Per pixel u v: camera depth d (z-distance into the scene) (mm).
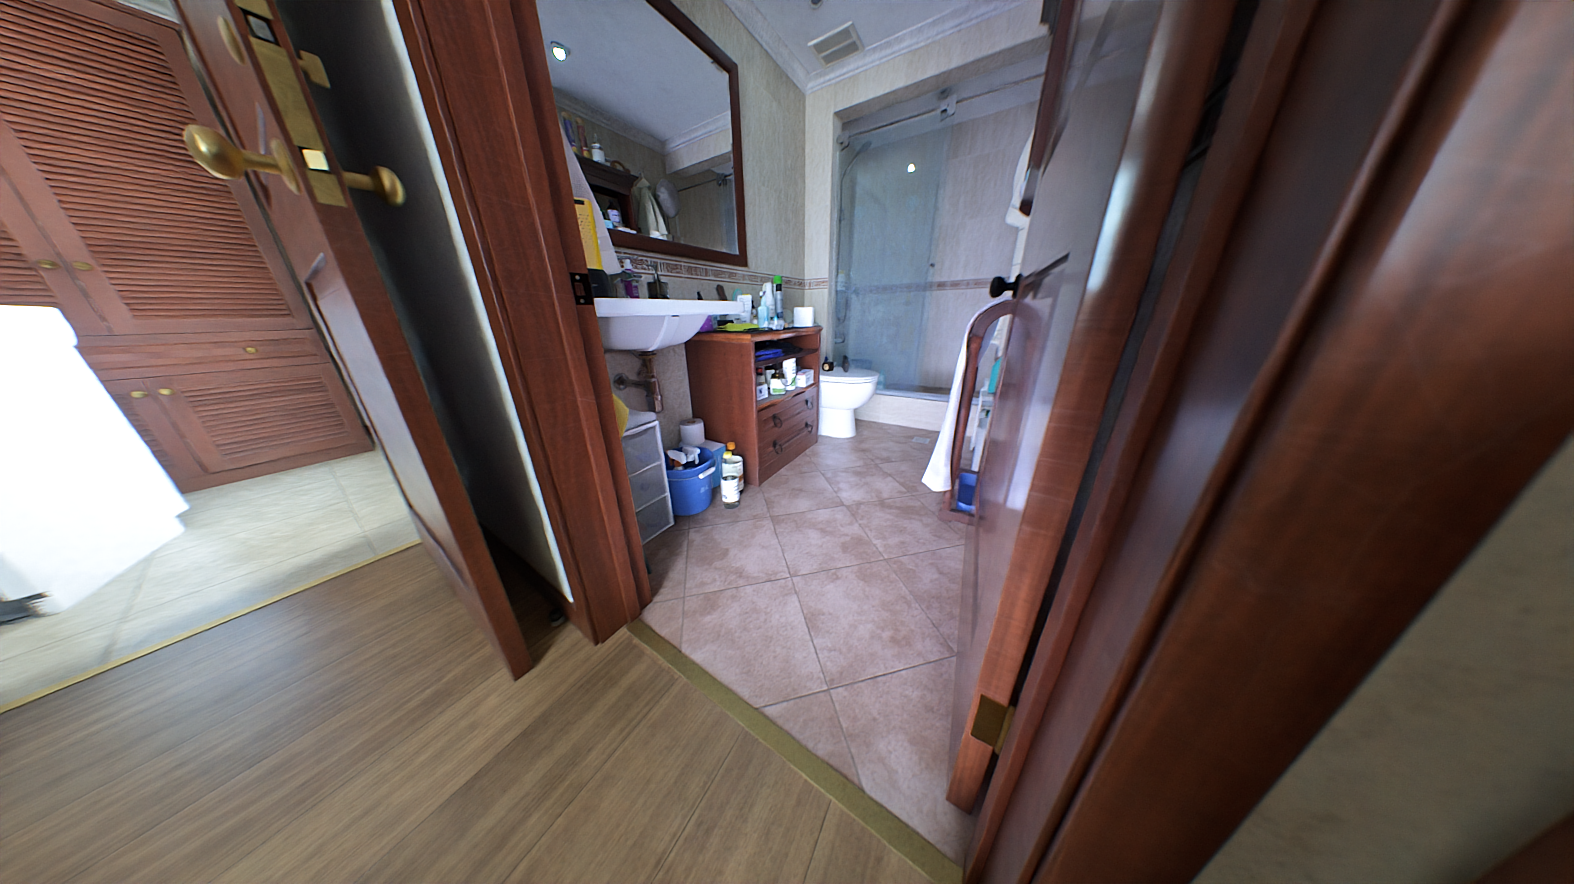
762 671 752
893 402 2323
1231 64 356
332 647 832
